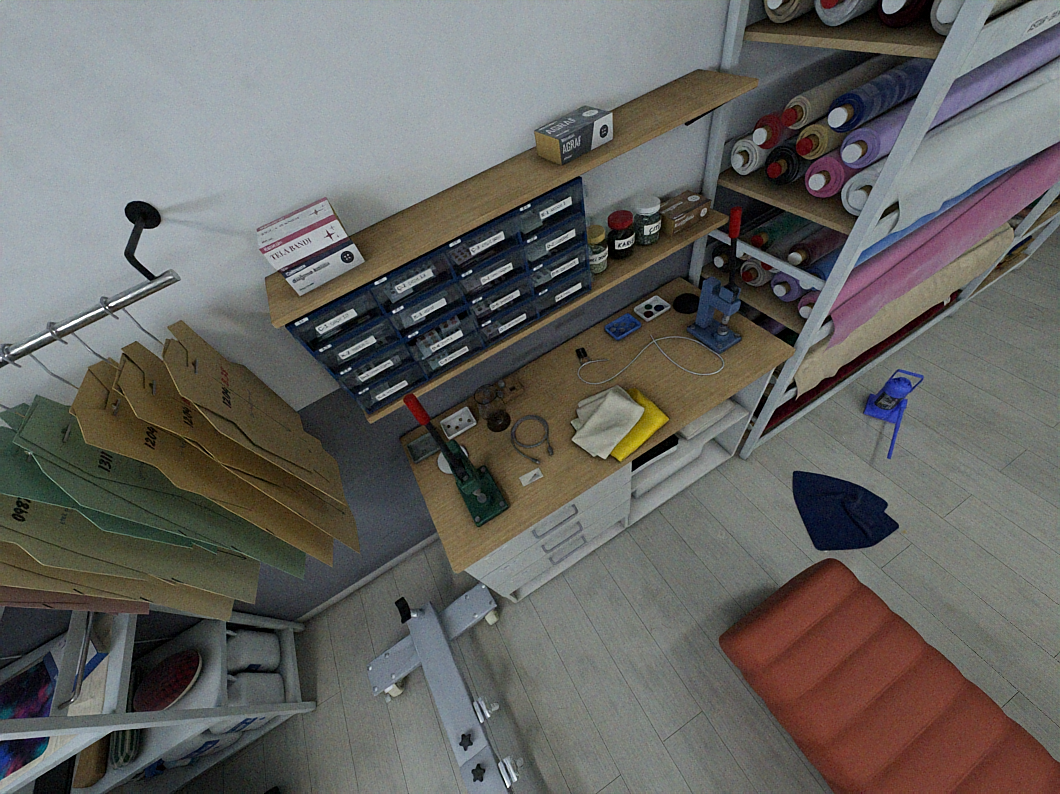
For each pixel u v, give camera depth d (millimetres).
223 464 795
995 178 1373
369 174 837
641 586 1729
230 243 796
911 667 1068
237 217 774
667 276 1571
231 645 1599
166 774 1584
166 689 1313
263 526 943
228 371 846
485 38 780
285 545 1138
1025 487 1628
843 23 886
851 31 849
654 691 1505
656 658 1565
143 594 925
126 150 641
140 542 904
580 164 856
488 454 1281
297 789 1560
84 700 1083
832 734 1035
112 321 783
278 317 751
